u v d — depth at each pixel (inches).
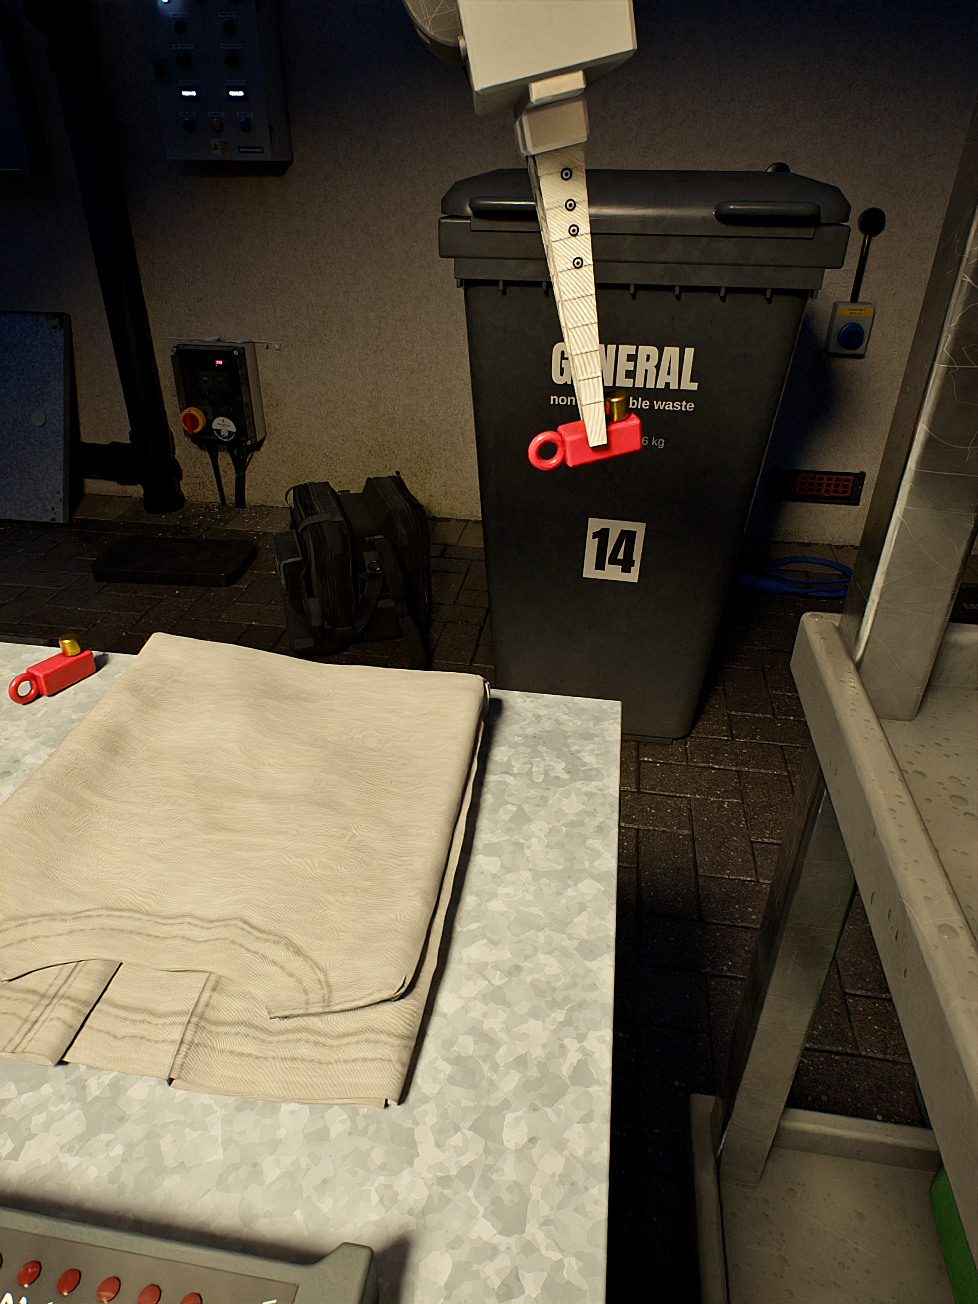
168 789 13.24
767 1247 18.44
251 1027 10.16
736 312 47.82
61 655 17.28
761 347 48.68
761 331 48.19
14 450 106.01
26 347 104.19
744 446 52.14
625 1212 37.17
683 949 49.76
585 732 16.10
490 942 11.72
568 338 11.90
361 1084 9.51
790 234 44.20
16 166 91.93
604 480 54.88
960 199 9.64
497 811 14.10
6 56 86.75
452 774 13.58
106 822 12.61
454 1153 9.21
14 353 104.50
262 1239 8.46
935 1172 19.85
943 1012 7.25
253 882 11.72
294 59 86.21
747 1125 18.25
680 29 79.95
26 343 104.13
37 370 104.34
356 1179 8.97
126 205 96.05
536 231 46.04
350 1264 7.40
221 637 81.81
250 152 85.34
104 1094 9.75
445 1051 10.27
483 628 84.22
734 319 48.05
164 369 105.47
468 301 50.37
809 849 14.05
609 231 45.47
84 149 89.15
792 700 73.12
